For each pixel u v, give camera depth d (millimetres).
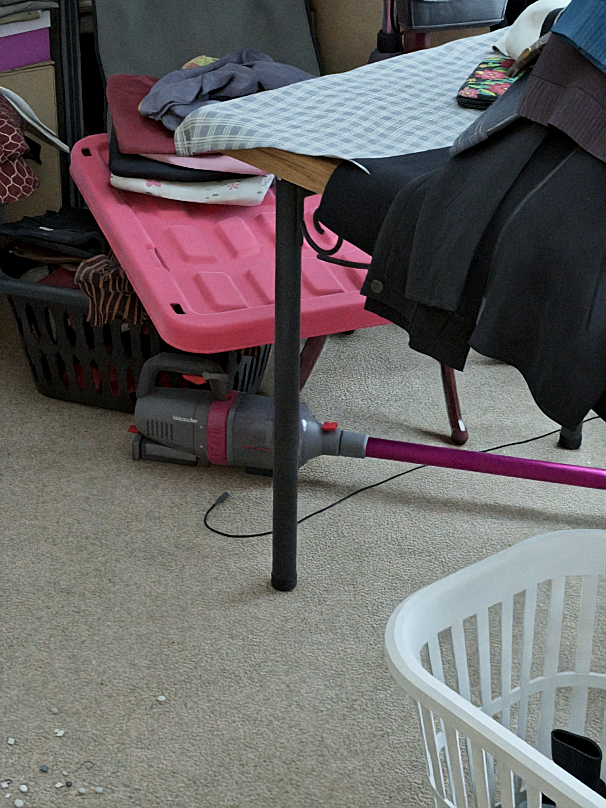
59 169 3709
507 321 1987
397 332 3516
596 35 1948
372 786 2290
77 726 2390
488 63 2581
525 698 2140
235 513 2889
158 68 3672
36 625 2599
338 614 2635
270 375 3338
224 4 3667
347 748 2357
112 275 2915
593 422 3190
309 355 3190
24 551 2777
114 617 2620
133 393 3252
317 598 2672
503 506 2922
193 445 2978
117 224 2982
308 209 3072
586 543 2103
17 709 2421
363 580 2718
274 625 2607
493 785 2145
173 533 2831
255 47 3701
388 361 3399
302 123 2399
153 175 3020
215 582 2707
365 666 2521
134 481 2976
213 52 3675
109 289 2943
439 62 2660
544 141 2027
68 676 2489
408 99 2500
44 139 3377
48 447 3076
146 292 2817
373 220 2188
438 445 3104
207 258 2900
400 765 2328
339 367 3372
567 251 1940
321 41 3966
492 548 2806
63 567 2738
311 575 2728
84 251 3069
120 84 3225
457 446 3102
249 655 2540
